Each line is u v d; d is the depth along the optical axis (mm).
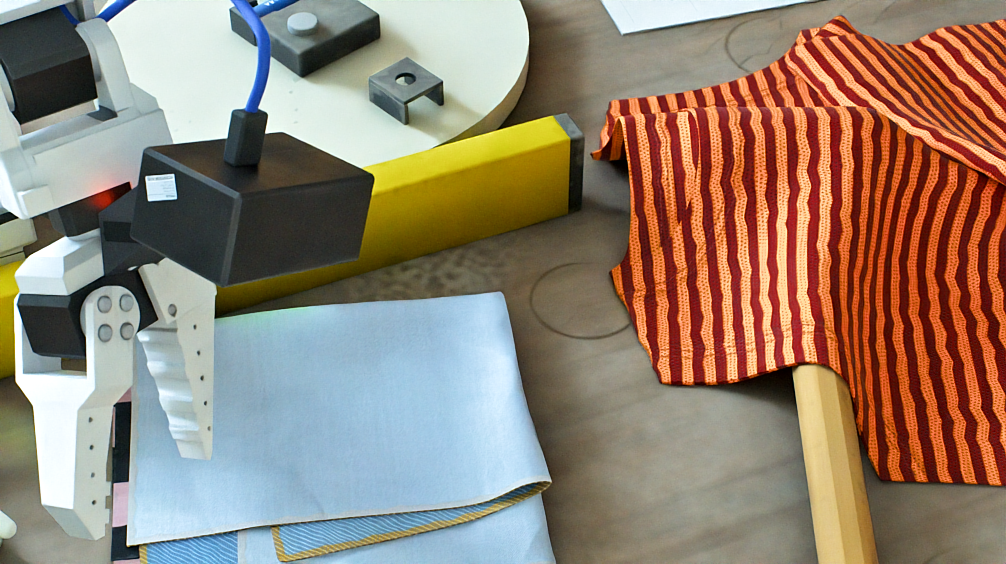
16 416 831
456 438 809
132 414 826
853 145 890
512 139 903
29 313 635
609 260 912
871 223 878
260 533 773
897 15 1074
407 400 827
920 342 866
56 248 637
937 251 905
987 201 914
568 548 776
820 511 760
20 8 625
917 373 851
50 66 613
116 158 631
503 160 894
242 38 1019
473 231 916
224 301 876
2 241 859
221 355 843
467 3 1045
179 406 681
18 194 614
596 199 947
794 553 774
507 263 910
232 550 767
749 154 893
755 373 834
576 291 895
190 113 967
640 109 1000
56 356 641
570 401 840
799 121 900
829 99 995
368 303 858
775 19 1070
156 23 1029
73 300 623
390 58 1005
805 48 1016
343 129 958
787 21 1068
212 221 565
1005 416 831
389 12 1038
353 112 969
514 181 906
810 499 773
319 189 586
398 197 880
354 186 601
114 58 627
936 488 802
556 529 783
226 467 799
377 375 837
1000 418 830
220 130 957
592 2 1082
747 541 779
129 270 641
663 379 848
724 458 814
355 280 900
